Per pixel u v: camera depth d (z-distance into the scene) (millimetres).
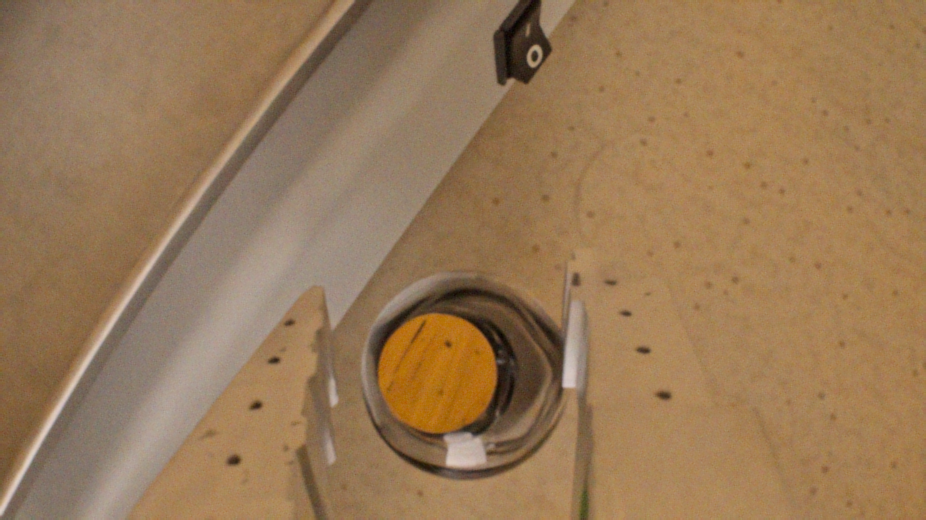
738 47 188
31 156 106
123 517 114
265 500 63
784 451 163
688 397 73
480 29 131
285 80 91
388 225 156
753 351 169
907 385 162
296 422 74
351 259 147
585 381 81
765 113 183
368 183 129
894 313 166
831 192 176
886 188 174
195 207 90
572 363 103
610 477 52
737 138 182
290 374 83
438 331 79
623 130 186
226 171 93
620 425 57
